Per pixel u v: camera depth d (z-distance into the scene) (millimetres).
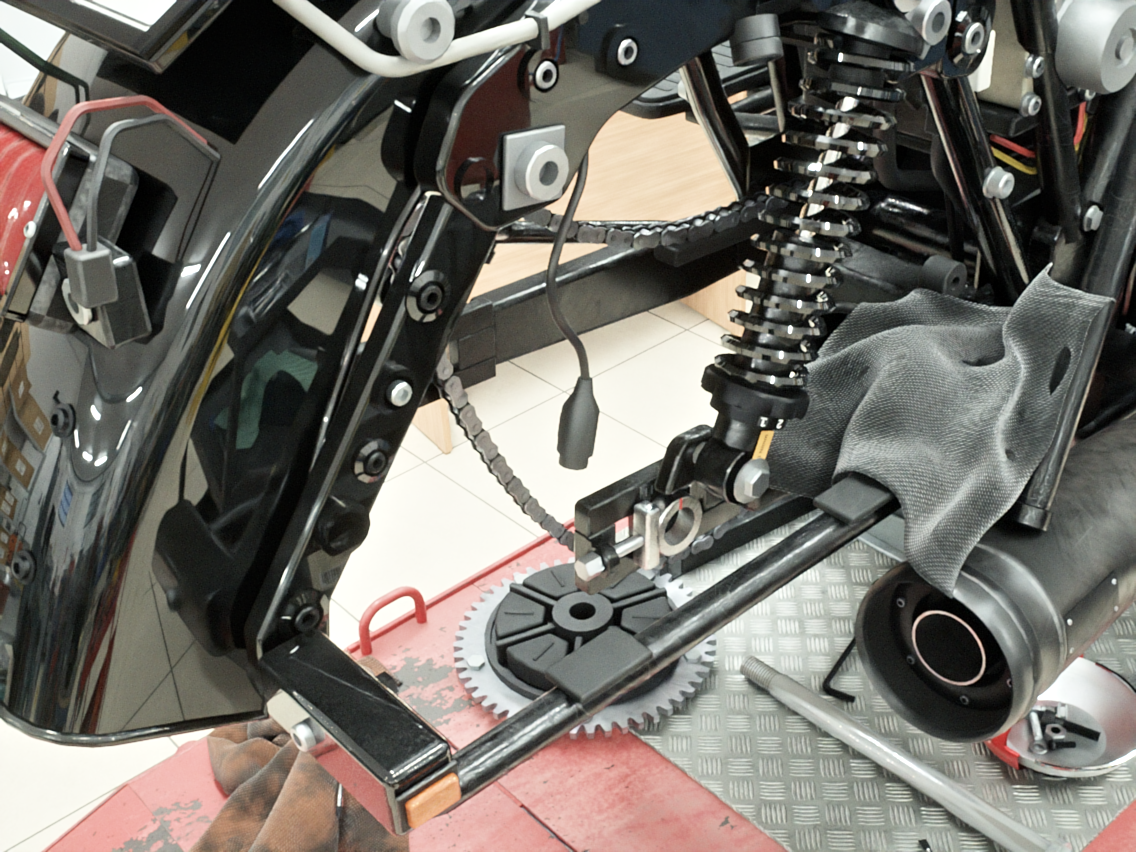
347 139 671
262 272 667
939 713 935
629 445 3157
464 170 687
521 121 702
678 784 1299
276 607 721
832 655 1423
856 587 1508
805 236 824
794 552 806
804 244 814
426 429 3205
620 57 724
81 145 651
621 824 1263
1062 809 1244
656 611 1417
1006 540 914
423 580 2799
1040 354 927
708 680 1403
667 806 1278
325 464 715
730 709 1368
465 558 2850
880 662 948
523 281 1148
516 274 3073
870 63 775
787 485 913
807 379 841
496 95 685
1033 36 994
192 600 713
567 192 3053
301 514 719
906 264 1195
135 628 697
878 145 798
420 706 1402
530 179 701
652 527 882
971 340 975
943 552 880
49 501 680
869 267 1191
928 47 894
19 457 694
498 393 3375
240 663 750
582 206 3091
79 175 636
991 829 1200
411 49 644
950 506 872
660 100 1379
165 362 659
